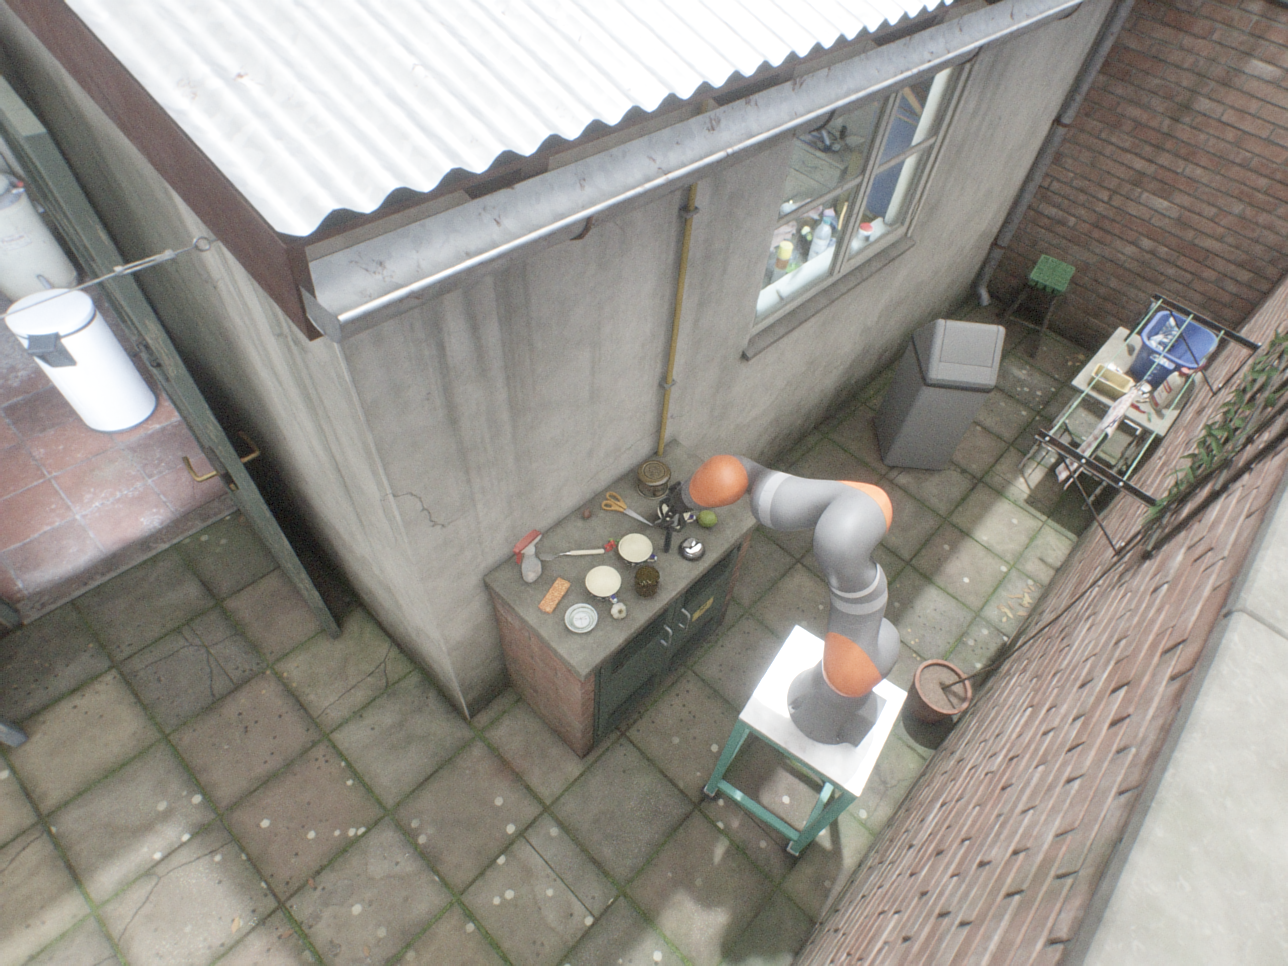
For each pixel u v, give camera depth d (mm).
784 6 1278
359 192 796
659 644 2538
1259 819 818
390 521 1787
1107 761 1140
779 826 2473
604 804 2643
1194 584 1389
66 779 2473
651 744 2801
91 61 862
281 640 2871
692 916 2456
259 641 2857
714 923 2451
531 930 2372
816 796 2757
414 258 924
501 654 2633
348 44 901
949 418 3581
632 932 2404
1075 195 4309
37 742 2533
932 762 2756
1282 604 1025
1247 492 1504
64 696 2635
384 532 1910
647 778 2719
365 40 907
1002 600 3435
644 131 1564
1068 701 1606
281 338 1530
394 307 828
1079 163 4206
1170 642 1260
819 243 3255
